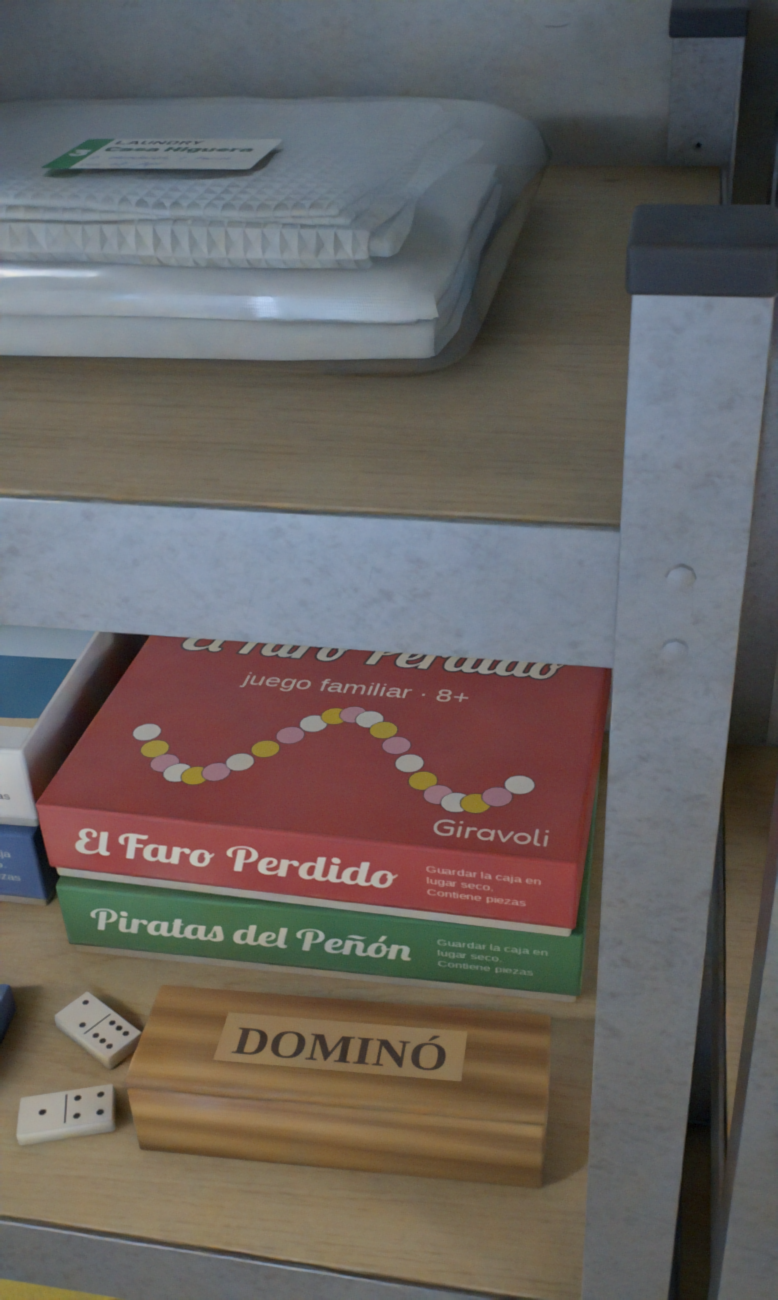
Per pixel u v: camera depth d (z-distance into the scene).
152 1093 0.648
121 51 0.780
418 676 0.828
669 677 0.411
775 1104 0.498
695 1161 1.109
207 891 0.749
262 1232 0.633
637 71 0.733
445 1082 0.637
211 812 0.726
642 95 0.739
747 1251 0.545
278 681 0.830
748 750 0.926
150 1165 0.666
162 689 0.828
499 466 0.429
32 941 0.800
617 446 0.438
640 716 0.420
